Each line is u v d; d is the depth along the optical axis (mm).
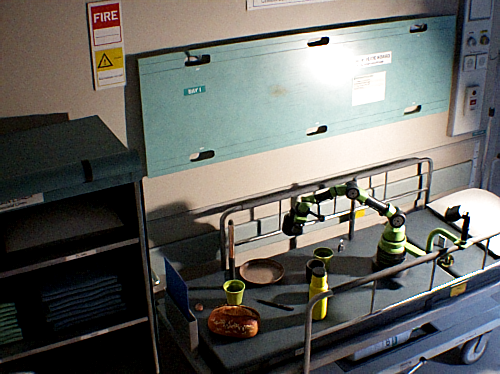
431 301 3061
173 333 2976
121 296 2684
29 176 2115
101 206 2473
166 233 3194
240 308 2818
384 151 3638
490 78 3805
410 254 3104
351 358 3233
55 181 2144
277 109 3153
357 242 3430
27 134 2565
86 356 2938
